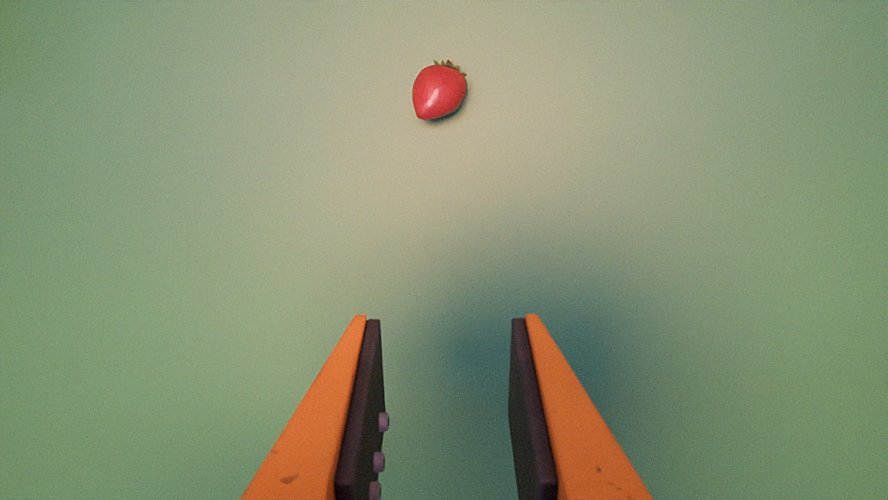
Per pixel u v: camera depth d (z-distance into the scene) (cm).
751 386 31.4
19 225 33.3
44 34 32.2
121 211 32.8
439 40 30.8
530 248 31.5
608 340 31.6
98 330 33.6
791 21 29.5
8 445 34.7
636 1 29.9
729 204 30.5
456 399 32.5
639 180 30.7
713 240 30.8
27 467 34.7
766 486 31.8
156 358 33.5
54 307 33.6
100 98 32.3
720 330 31.2
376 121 31.4
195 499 34.2
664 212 30.8
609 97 30.4
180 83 31.9
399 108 31.2
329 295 32.5
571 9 30.2
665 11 29.8
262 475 6.6
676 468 32.1
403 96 31.2
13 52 32.4
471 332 32.1
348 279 32.3
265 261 32.5
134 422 34.0
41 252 33.4
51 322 33.7
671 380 31.6
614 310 31.5
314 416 7.4
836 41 29.4
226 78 31.7
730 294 31.0
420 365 32.5
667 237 30.9
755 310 31.0
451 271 31.9
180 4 31.5
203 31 31.6
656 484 32.2
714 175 30.5
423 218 31.7
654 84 30.2
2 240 33.5
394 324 32.4
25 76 32.5
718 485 32.0
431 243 31.8
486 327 32.0
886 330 30.6
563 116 30.7
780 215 30.4
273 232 32.3
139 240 32.9
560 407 7.6
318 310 32.6
